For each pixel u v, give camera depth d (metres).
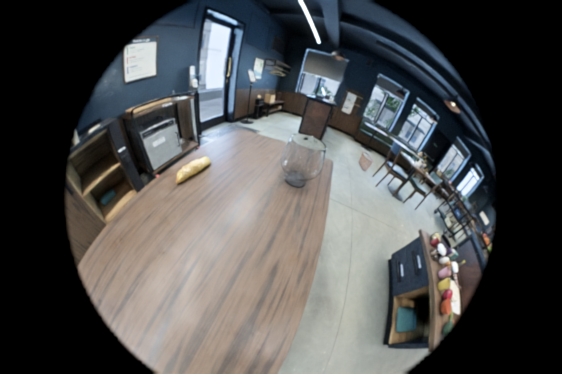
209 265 0.241
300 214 0.388
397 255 0.961
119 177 0.900
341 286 0.905
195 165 0.396
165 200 0.316
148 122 0.962
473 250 0.353
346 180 2.003
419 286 0.545
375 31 0.927
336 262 1.055
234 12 0.795
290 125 3.371
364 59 2.287
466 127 1.406
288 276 0.263
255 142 0.645
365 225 1.423
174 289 0.183
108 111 0.463
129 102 0.655
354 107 3.497
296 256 0.299
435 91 1.559
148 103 0.645
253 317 0.191
